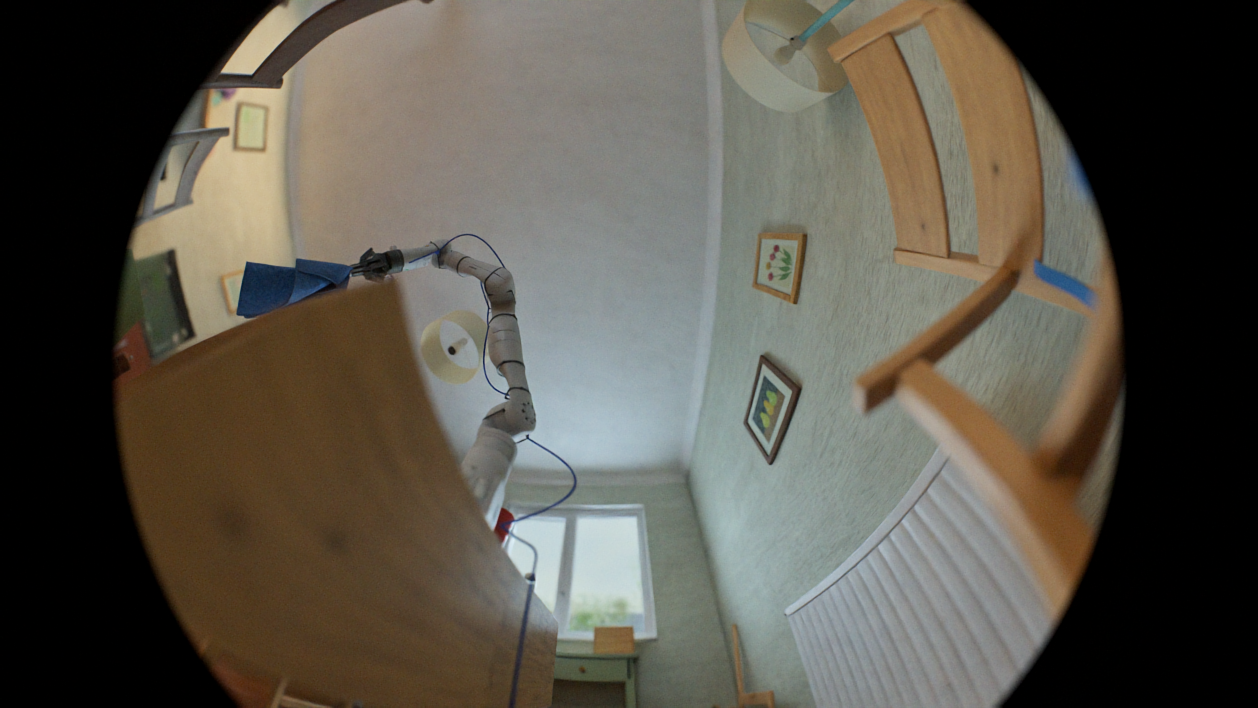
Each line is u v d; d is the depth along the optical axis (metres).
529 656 0.295
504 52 0.960
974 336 0.249
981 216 0.125
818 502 0.727
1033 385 0.125
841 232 0.601
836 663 0.352
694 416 2.223
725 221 1.461
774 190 0.905
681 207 1.535
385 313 0.140
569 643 1.232
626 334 1.929
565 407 2.202
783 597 0.789
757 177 1.012
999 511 0.054
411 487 0.157
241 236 0.724
